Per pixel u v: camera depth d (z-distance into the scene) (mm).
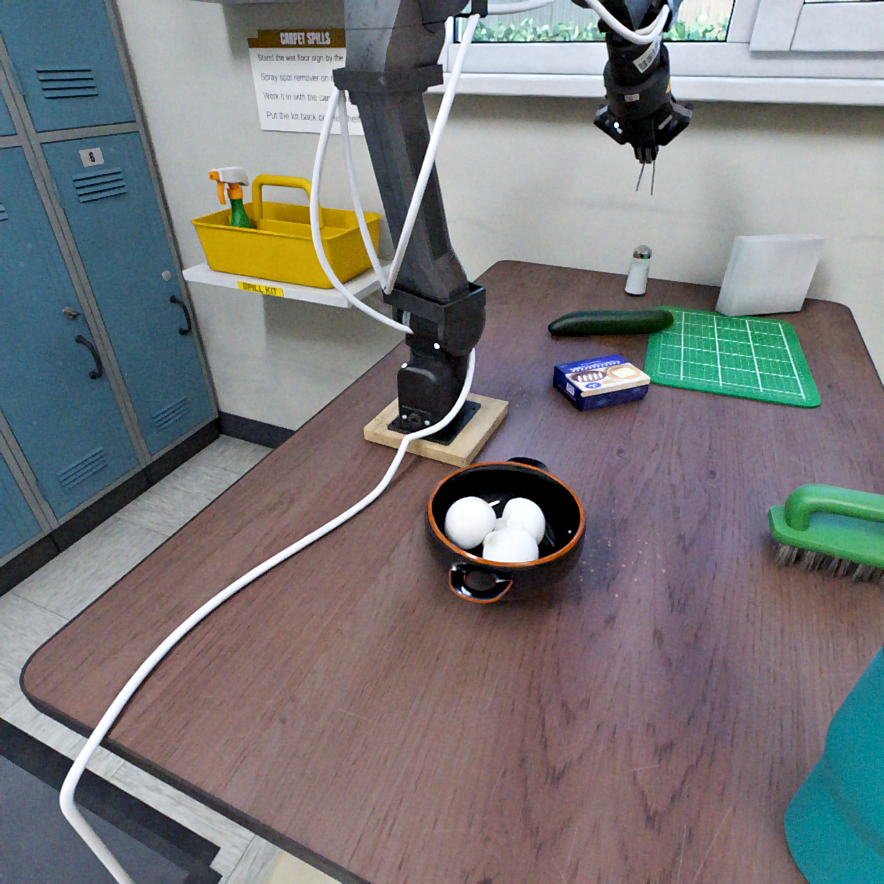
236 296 1638
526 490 524
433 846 320
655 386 765
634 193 1088
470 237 1265
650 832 326
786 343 873
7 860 934
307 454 633
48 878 914
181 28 1285
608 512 554
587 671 411
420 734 372
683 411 712
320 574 487
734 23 960
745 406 722
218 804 338
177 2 1258
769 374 788
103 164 1365
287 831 326
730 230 1056
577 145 1085
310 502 565
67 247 1331
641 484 590
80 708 387
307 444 649
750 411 712
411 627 442
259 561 499
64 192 1297
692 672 410
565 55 1080
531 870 310
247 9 1204
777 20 921
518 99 1086
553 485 497
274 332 1650
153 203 1512
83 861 933
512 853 317
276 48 1217
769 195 1004
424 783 347
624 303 1021
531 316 969
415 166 475
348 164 499
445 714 384
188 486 1753
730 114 968
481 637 435
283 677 406
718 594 470
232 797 341
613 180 1091
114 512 1644
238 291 1625
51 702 390
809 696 395
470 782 348
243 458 1875
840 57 929
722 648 427
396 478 598
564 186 1132
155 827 976
